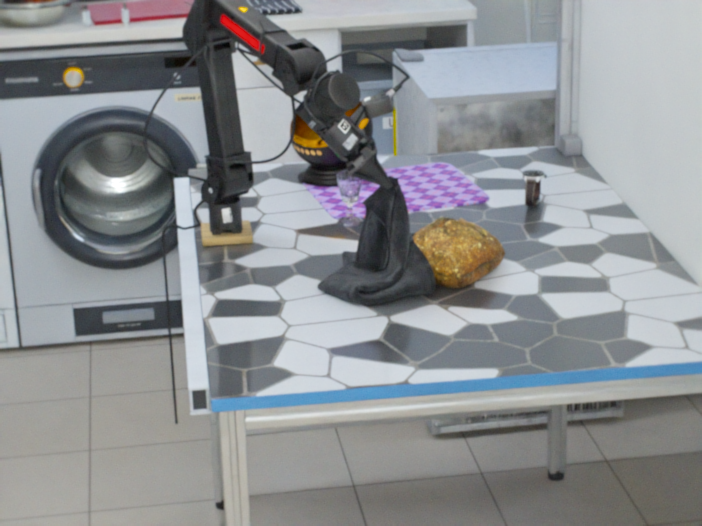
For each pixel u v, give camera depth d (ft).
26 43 13.247
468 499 11.687
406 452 12.400
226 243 9.423
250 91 13.731
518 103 11.698
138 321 14.453
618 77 9.894
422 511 11.542
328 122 8.516
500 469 12.101
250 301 8.594
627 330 8.093
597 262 8.998
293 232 9.603
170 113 13.820
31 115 13.642
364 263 8.828
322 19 13.555
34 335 14.356
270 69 13.690
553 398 7.732
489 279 8.800
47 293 14.228
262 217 9.875
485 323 8.226
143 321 14.461
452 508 11.570
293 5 13.859
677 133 8.816
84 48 13.509
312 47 8.629
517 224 9.629
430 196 10.126
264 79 13.713
